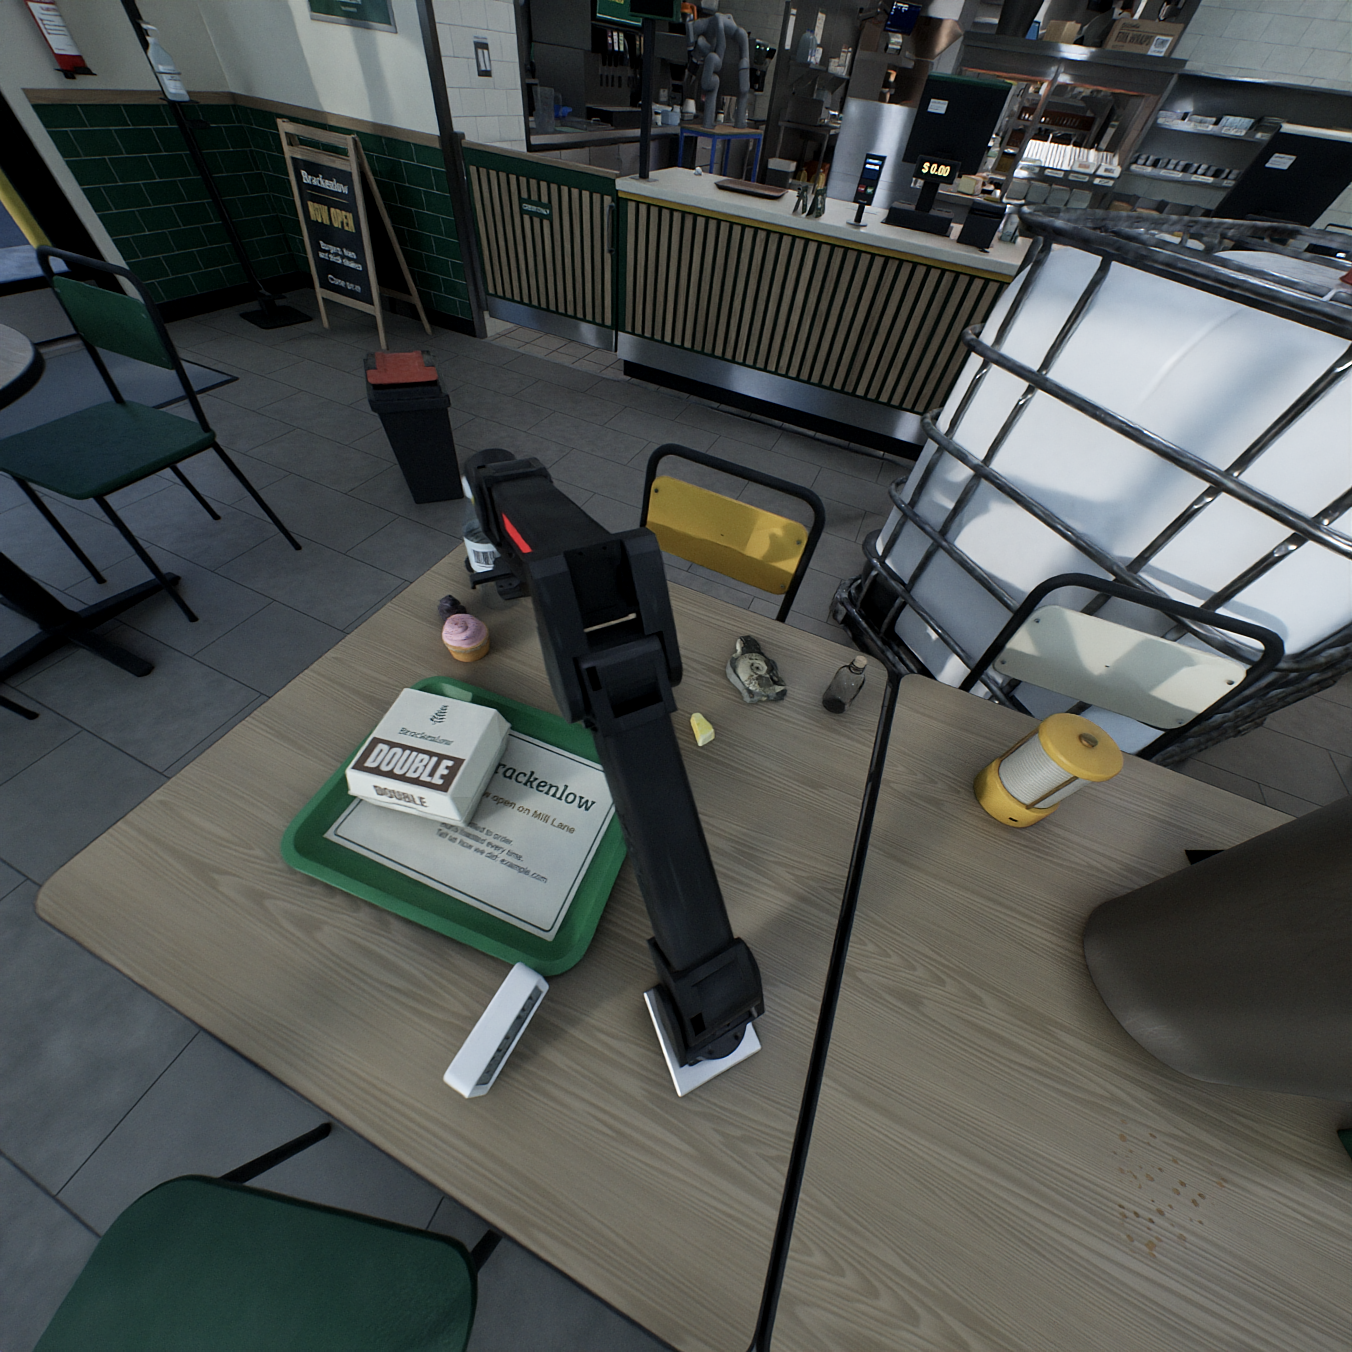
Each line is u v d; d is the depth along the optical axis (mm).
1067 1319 380
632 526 2207
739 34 4317
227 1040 433
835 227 2246
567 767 622
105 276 2763
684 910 359
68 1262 812
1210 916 416
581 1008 472
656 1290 369
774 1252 388
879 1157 427
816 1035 477
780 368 2755
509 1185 395
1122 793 683
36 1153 883
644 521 1097
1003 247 2301
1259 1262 409
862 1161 424
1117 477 1023
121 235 2731
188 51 2706
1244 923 387
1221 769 1679
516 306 3136
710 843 583
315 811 546
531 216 2754
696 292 2669
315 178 2693
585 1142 415
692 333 2821
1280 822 678
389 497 2167
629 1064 449
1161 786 696
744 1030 417
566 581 301
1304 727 1839
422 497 2137
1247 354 837
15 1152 881
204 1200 572
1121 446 1005
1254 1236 419
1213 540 911
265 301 3159
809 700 731
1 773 1283
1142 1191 430
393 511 2109
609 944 508
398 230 3064
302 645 1628
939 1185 420
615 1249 380
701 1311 365
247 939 480
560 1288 845
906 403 2625
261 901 501
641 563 319
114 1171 879
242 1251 548
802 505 2450
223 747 598
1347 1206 437
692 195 2376
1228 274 798
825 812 622
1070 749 540
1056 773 554
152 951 467
